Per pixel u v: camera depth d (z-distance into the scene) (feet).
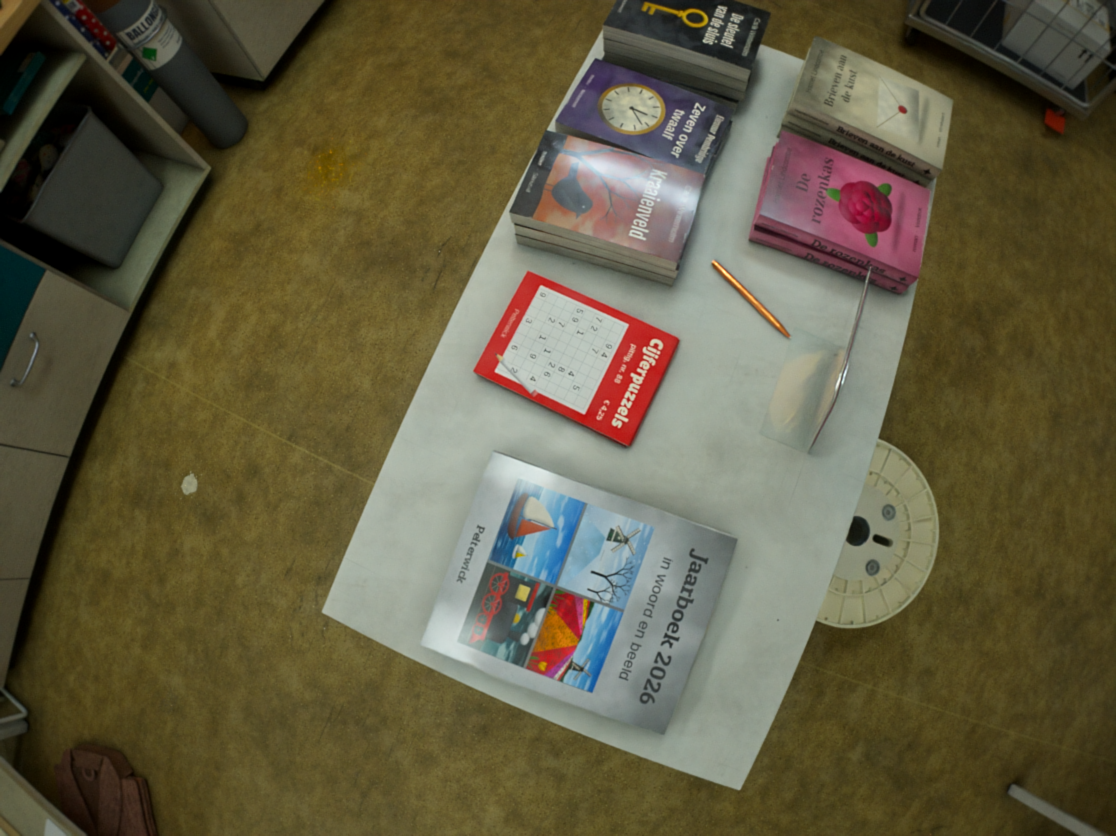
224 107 5.017
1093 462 4.411
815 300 2.467
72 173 3.924
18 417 3.912
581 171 2.353
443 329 4.958
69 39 3.118
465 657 2.138
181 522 4.794
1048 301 4.709
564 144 2.381
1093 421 4.477
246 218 5.292
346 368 4.948
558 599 2.159
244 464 4.853
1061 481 4.409
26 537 4.308
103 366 4.719
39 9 2.757
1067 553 4.289
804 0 5.453
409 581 2.354
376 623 2.330
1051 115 4.807
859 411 2.372
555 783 4.260
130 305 4.863
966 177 4.977
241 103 5.581
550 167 2.364
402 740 4.380
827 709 4.235
